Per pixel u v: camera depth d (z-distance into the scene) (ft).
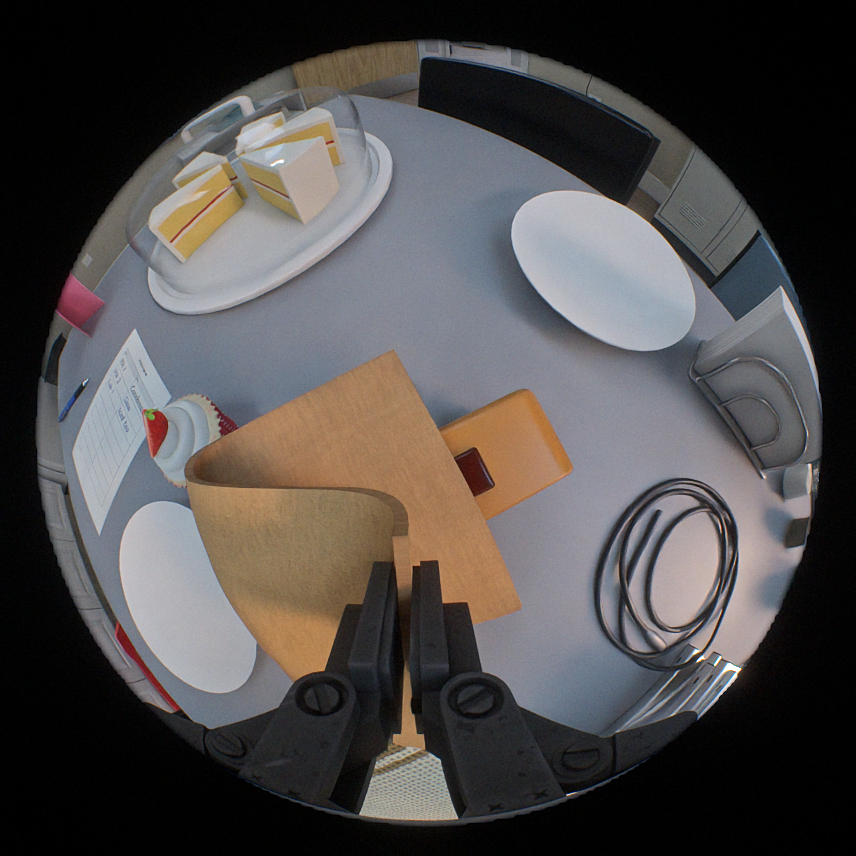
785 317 0.318
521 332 0.755
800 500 0.599
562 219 0.769
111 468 0.732
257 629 0.298
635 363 0.729
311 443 0.403
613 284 0.719
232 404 0.751
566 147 0.986
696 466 0.669
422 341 0.759
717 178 1.708
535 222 0.749
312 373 0.756
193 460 0.310
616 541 0.648
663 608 0.603
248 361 0.773
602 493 0.672
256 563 0.284
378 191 0.815
